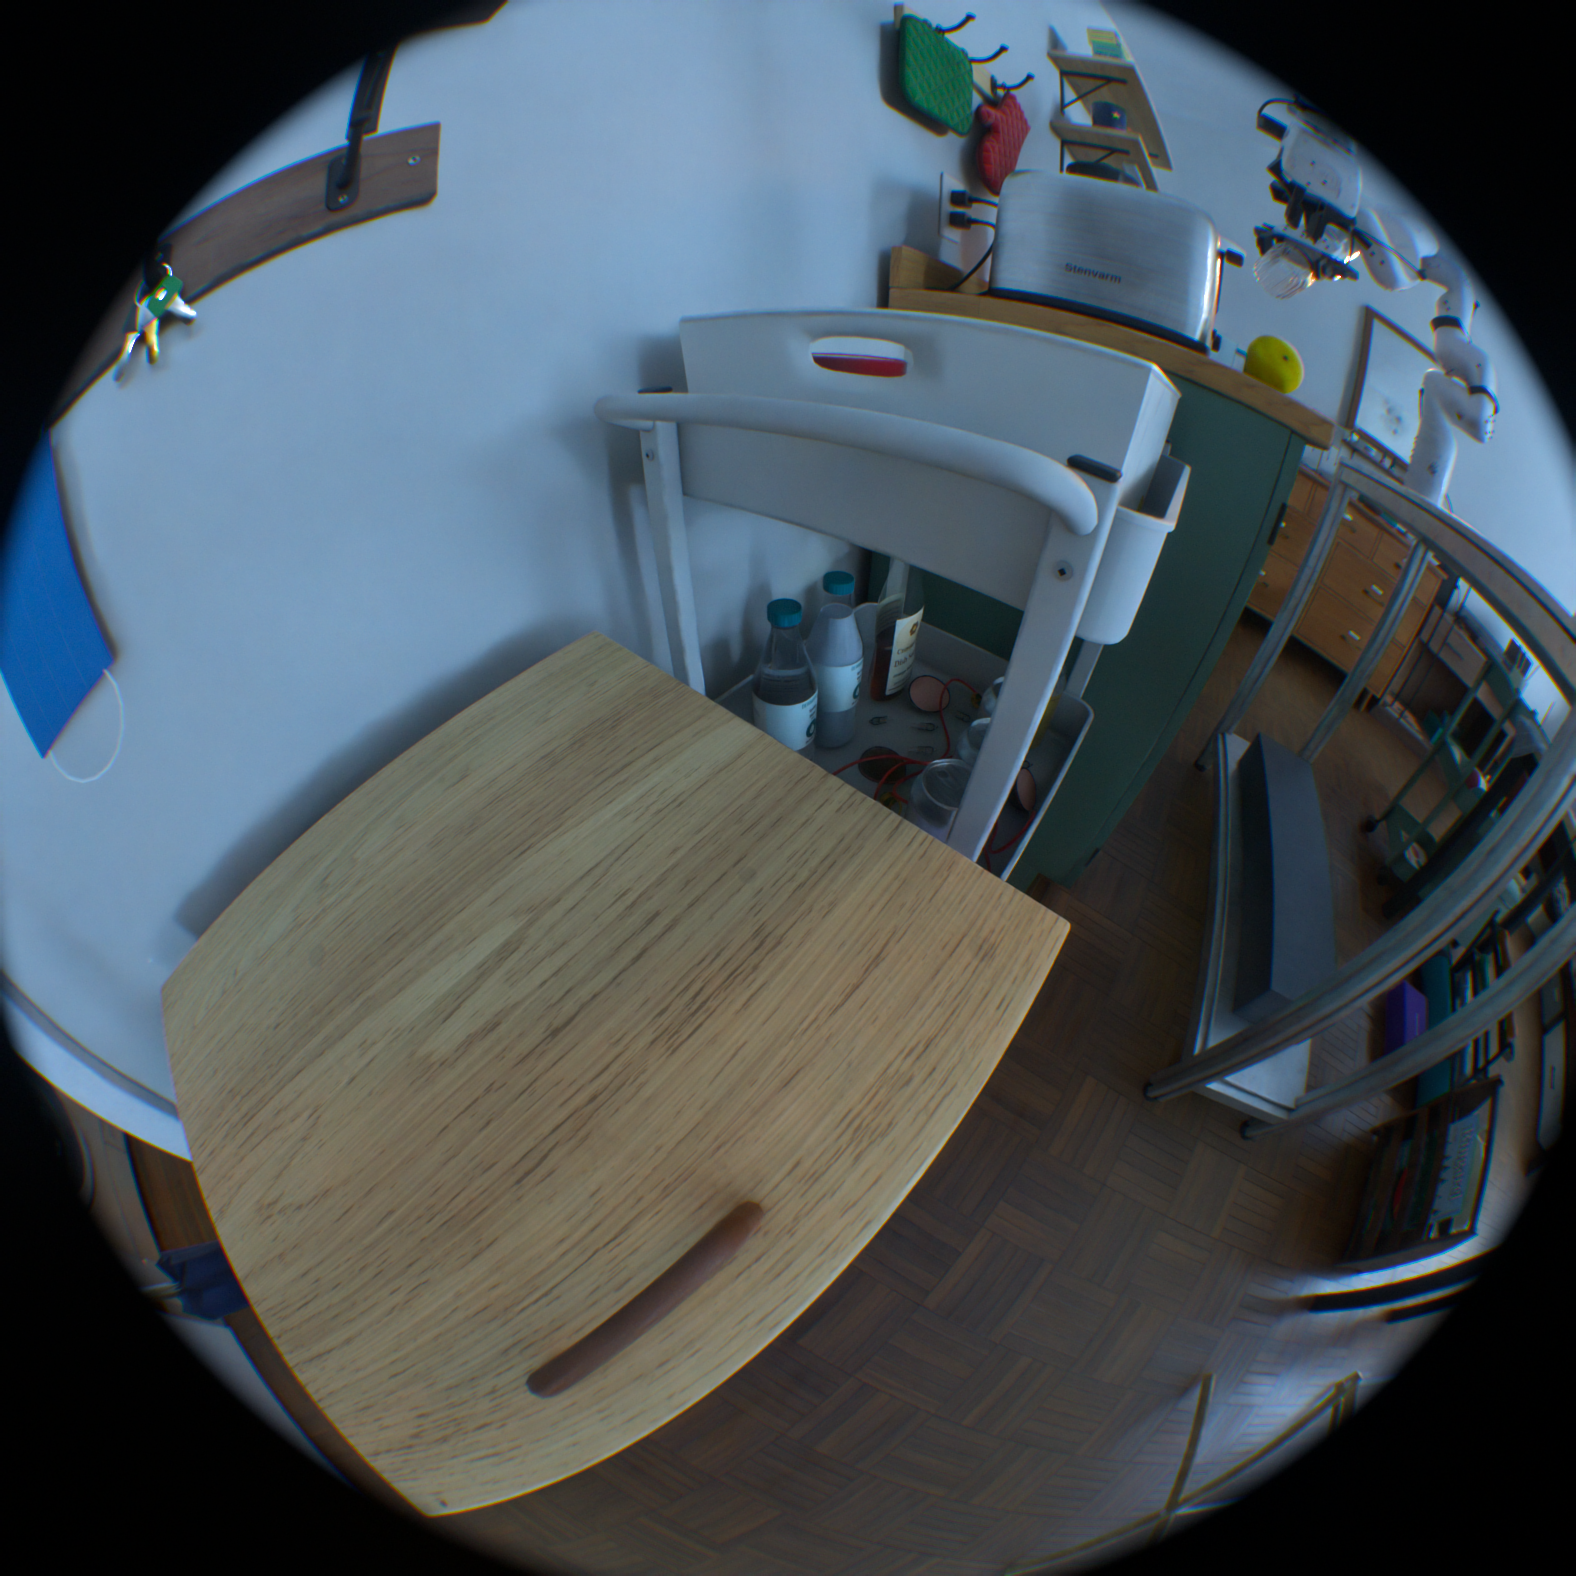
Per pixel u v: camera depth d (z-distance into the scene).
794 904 0.215
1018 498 0.199
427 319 0.178
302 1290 0.057
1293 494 1.258
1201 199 0.744
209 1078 0.106
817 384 0.244
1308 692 1.506
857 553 0.729
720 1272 0.116
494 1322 0.087
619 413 0.233
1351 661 1.393
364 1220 0.098
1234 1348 0.240
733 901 0.215
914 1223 0.549
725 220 0.272
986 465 0.143
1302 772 0.819
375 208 0.083
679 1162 0.143
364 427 0.193
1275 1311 0.258
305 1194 0.094
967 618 0.675
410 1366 0.056
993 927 0.207
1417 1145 0.264
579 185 0.173
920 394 0.214
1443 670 1.140
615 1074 0.163
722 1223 0.108
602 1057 0.167
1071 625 0.201
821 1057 0.172
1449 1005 0.462
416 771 0.259
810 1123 0.155
